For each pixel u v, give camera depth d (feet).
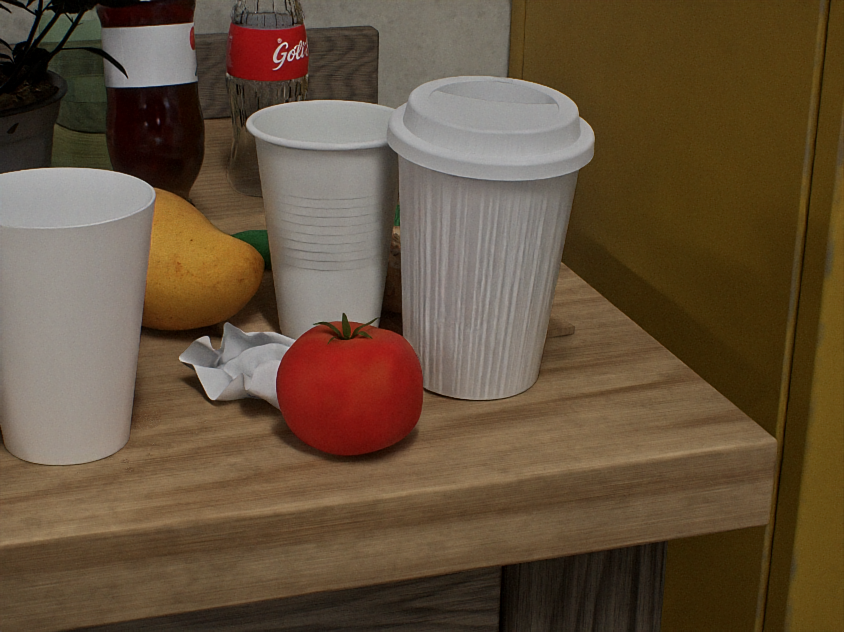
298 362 2.568
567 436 2.698
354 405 2.522
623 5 3.901
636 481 2.644
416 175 2.672
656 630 2.926
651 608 2.906
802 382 3.351
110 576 2.415
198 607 2.477
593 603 2.864
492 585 2.836
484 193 2.626
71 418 2.528
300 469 2.573
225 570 2.470
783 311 3.379
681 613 3.922
